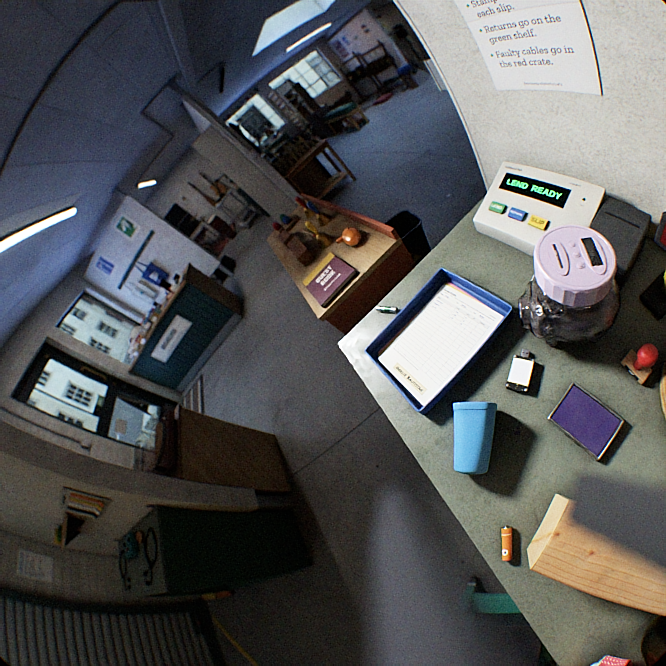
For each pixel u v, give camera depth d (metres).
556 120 0.248
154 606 0.980
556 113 0.237
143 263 3.444
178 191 5.931
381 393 0.474
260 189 2.784
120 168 2.316
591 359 0.257
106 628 0.554
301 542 1.227
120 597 0.876
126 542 0.786
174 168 5.508
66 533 0.554
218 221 5.402
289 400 1.926
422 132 2.748
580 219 0.285
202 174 5.956
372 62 4.212
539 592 0.149
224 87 3.283
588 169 0.266
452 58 0.296
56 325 2.228
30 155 0.656
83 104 0.798
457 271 0.489
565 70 0.155
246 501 1.151
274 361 2.286
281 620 0.967
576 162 0.280
